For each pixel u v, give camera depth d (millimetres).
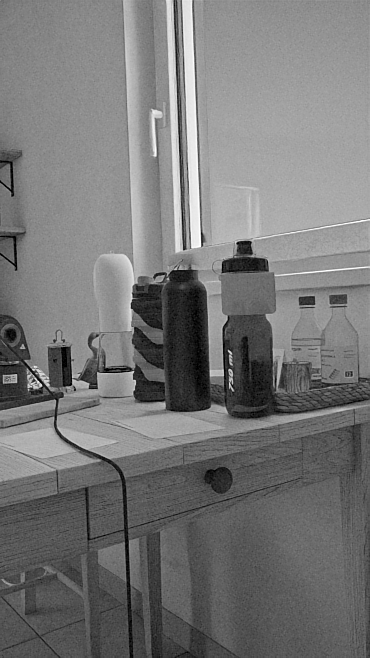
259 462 848
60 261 2093
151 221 1746
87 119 1886
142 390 1031
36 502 650
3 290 2559
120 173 1742
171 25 1666
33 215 2263
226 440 742
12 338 949
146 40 1734
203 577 1515
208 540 1490
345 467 966
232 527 1413
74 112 1955
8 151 2279
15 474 592
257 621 1358
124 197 1730
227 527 1428
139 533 729
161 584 1674
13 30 2333
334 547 1167
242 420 829
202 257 1579
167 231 1701
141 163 1725
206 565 1502
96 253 1881
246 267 831
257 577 1351
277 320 1262
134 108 1710
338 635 1170
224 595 1450
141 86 1724
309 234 1281
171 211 1681
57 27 2024
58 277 2113
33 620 1766
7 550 630
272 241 1371
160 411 928
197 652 1538
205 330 928
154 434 755
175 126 1676
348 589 1009
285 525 1272
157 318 1025
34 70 2192
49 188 2137
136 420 856
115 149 1758
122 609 1812
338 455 955
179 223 1685
